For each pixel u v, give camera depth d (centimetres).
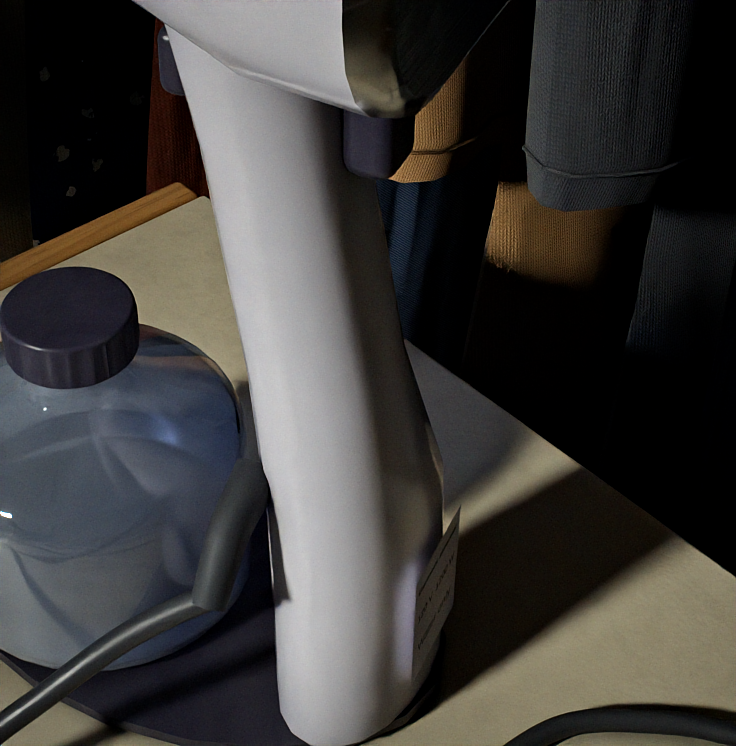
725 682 44.1
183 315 55.9
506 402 74.9
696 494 55.3
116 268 57.9
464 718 43.1
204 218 60.3
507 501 49.4
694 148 56.3
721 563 58.5
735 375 52.2
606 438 68.5
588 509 49.2
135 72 96.1
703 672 44.4
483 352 73.0
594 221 70.6
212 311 56.1
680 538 48.3
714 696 43.8
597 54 51.0
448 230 81.2
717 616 46.0
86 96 94.7
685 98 53.6
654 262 62.3
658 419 67.2
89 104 95.1
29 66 91.9
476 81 60.5
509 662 44.6
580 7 50.0
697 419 69.6
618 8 50.0
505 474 50.2
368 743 42.4
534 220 68.9
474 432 51.7
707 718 42.4
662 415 67.2
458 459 50.7
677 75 52.5
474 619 45.8
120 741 42.3
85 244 59.0
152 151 87.7
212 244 59.1
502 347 72.8
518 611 46.0
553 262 70.5
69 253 58.6
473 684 44.0
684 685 44.1
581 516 48.9
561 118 52.8
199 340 54.9
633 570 47.3
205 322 55.6
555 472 50.4
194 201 61.1
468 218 82.1
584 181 54.3
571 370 75.8
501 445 51.2
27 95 93.0
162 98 85.8
